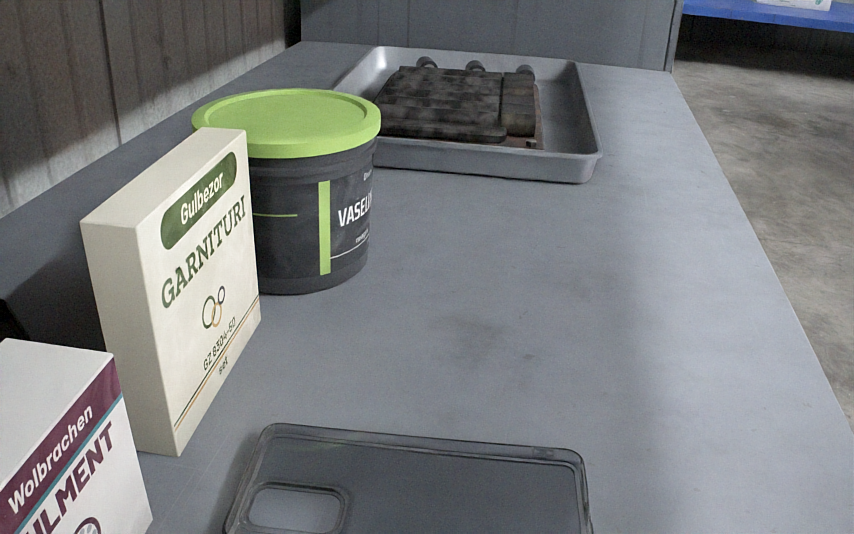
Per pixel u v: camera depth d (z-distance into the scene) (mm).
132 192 315
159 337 315
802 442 372
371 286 504
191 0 939
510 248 564
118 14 780
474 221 606
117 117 810
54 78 689
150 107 877
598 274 532
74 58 716
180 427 345
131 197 310
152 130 791
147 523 305
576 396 403
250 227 422
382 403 392
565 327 467
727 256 567
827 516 325
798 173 1335
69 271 505
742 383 418
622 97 993
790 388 414
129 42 811
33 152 674
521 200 649
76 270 506
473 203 639
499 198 651
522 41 1197
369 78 1007
